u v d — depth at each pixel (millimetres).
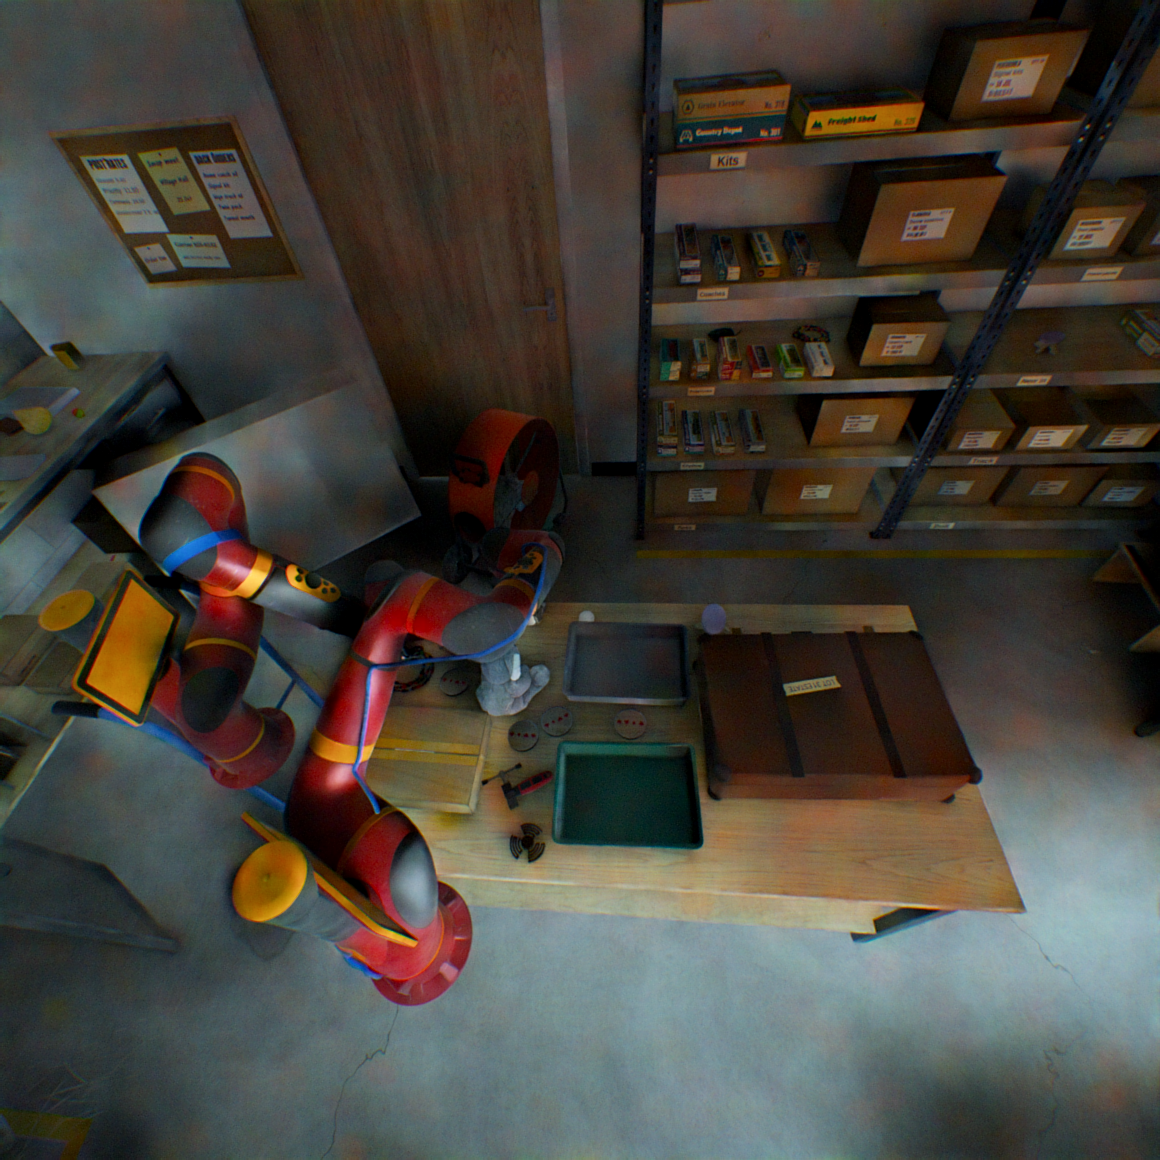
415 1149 1522
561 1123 1531
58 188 2253
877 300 2137
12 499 2070
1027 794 1961
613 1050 1618
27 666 2459
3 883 2059
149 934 1911
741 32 1761
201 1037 1718
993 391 2466
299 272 2431
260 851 649
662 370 2174
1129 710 2118
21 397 2497
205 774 2265
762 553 2759
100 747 2383
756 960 1725
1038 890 1779
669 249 2093
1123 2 1507
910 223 1761
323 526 2756
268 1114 1592
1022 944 1695
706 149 1598
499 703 1351
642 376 2157
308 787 912
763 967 1712
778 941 1751
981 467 2511
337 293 2493
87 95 2007
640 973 1728
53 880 2051
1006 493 2605
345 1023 1710
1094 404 2295
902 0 1682
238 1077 1650
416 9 1774
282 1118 1585
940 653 2334
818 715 1170
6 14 1852
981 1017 1597
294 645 2641
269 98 1967
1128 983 1617
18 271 2533
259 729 1312
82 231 2377
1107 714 2115
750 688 1221
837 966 1699
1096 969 1643
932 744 1112
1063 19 1689
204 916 1933
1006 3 1672
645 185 1666
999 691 2208
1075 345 2128
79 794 2255
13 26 1874
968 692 2216
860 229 1835
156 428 2704
